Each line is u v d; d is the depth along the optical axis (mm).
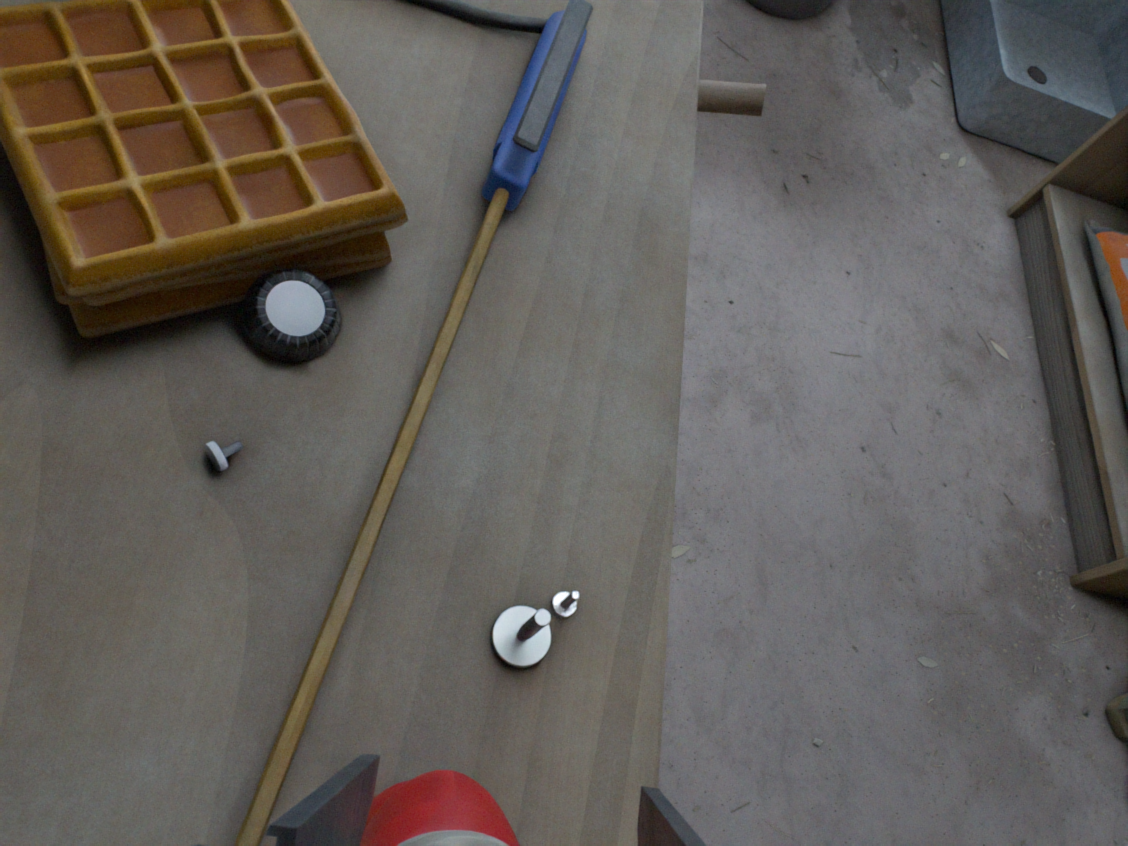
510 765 387
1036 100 1934
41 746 337
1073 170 1804
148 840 334
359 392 443
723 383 1492
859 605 1381
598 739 404
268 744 361
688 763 1186
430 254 494
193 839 339
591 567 441
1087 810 1346
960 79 2064
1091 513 1548
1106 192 1847
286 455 417
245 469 408
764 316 1588
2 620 351
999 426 1651
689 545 1334
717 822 1163
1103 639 1503
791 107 1877
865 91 1985
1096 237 1725
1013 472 1610
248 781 353
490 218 487
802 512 1425
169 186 395
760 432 1470
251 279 435
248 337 438
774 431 1480
